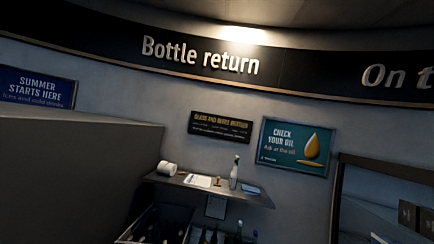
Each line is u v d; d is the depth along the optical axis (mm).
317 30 942
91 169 490
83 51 1008
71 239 500
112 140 543
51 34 1017
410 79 895
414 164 904
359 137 918
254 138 953
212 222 961
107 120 585
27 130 344
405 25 911
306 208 929
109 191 587
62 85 1022
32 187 375
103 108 1016
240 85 940
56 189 417
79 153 443
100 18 1004
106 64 1018
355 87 907
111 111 1012
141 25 989
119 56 995
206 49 962
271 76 935
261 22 941
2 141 323
